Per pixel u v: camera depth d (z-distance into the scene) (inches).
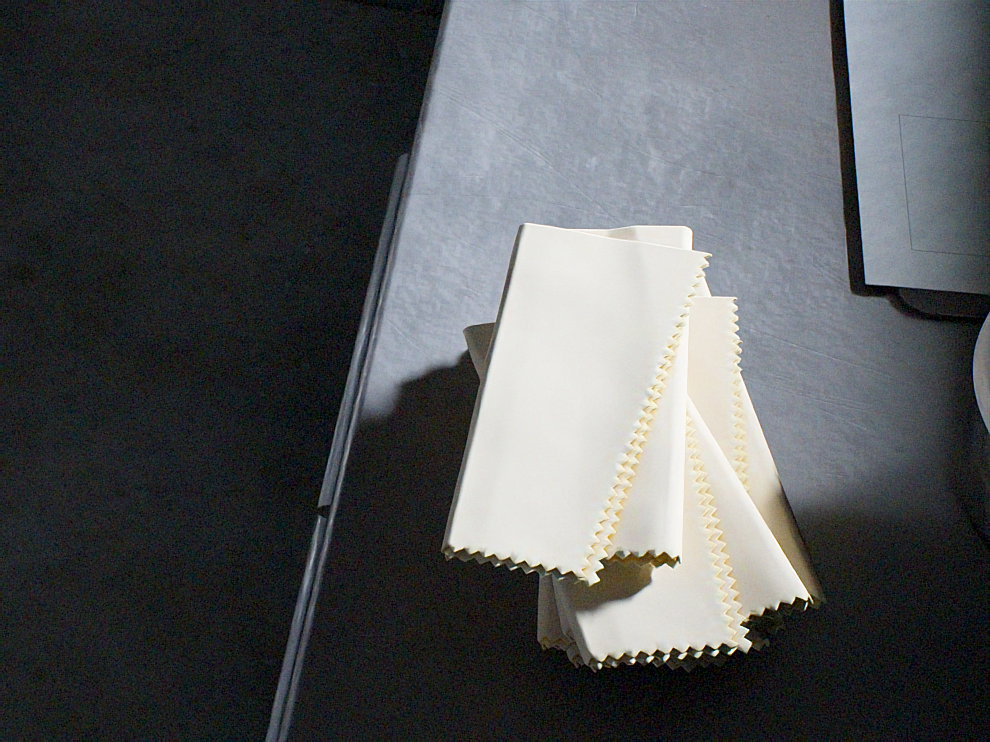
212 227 72.03
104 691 62.43
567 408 26.65
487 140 31.49
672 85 32.40
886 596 27.85
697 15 33.23
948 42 33.16
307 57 76.57
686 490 26.31
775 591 25.54
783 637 27.38
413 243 30.33
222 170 73.41
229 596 64.47
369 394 28.86
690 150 31.72
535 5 33.06
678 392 26.71
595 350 27.08
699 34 33.02
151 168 73.18
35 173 72.62
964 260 30.83
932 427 29.37
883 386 29.67
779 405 29.35
